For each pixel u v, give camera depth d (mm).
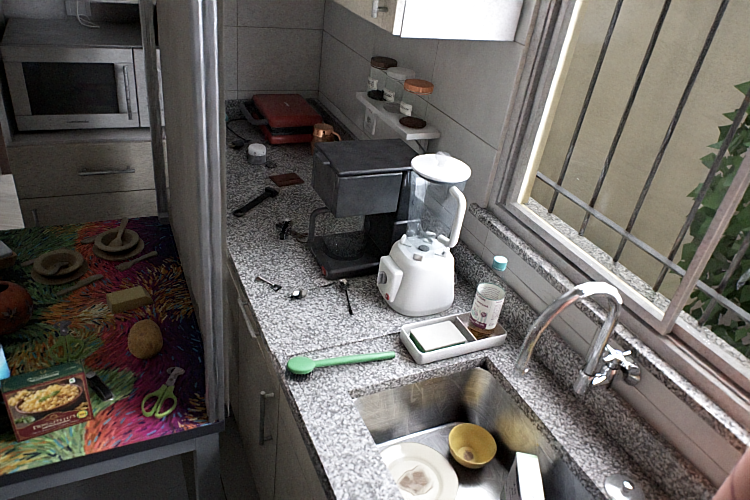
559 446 1106
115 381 1184
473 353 1292
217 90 781
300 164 2045
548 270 1257
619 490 1016
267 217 1694
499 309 1278
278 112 2129
